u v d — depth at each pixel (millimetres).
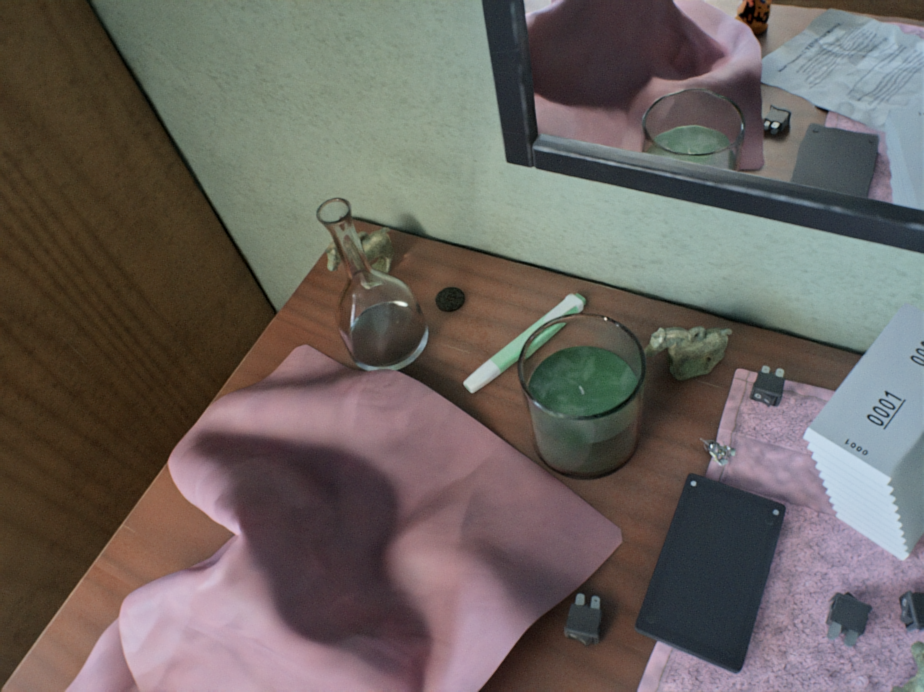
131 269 739
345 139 616
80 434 739
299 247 807
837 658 413
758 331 552
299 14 523
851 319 516
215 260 844
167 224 765
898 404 374
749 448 495
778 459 487
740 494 466
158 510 542
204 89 650
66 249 665
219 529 526
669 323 569
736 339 551
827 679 407
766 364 535
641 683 422
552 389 489
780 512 455
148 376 801
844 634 419
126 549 528
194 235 804
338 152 635
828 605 430
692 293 572
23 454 685
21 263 629
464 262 639
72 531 764
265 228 807
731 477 485
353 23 507
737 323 559
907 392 377
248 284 908
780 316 547
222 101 652
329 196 697
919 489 404
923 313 403
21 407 669
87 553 792
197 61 622
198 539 524
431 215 647
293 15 527
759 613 434
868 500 393
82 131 646
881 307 494
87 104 642
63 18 599
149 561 519
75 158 647
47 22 588
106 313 727
